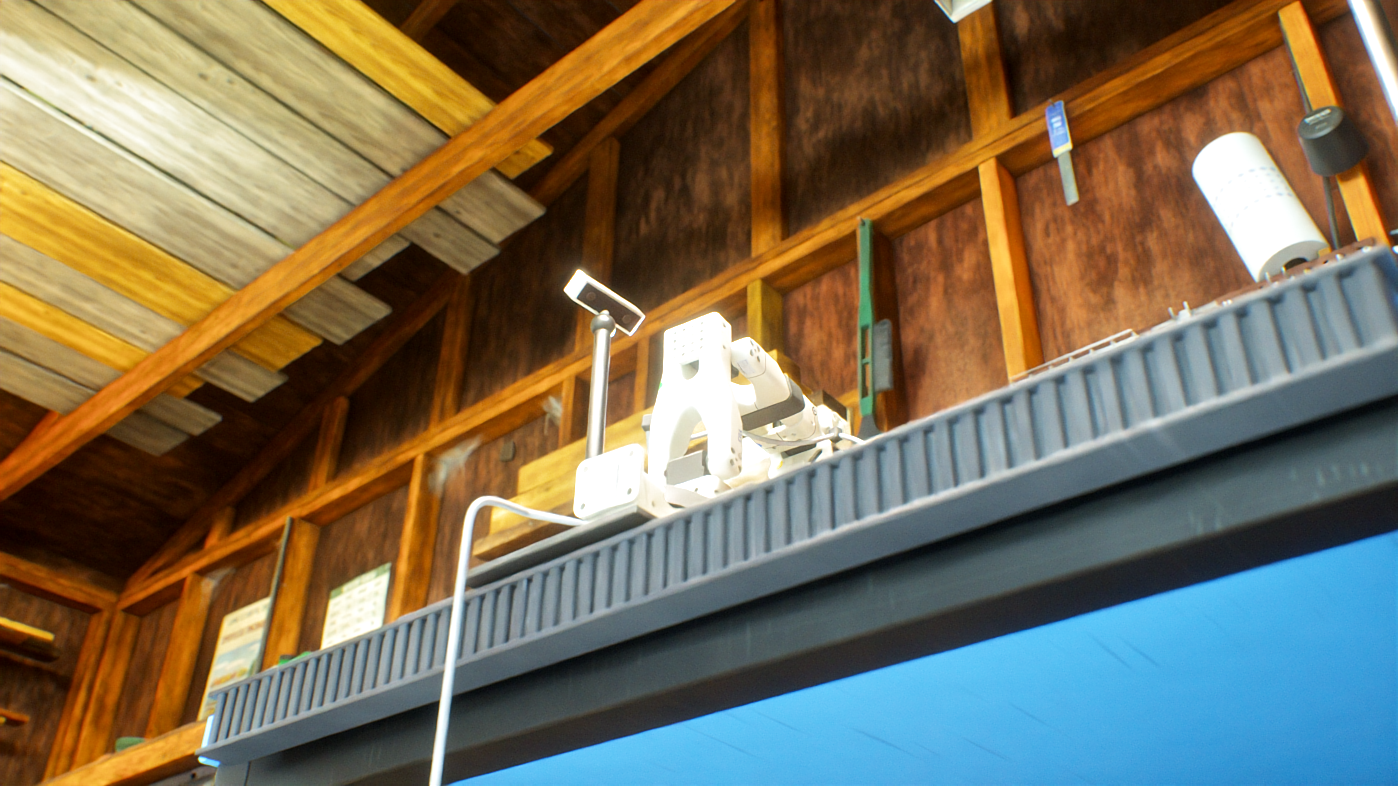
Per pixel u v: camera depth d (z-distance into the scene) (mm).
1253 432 492
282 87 2787
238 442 4455
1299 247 2053
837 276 2918
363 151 2946
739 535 612
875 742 838
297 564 3922
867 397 2497
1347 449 482
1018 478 525
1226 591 639
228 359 3654
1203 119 2416
